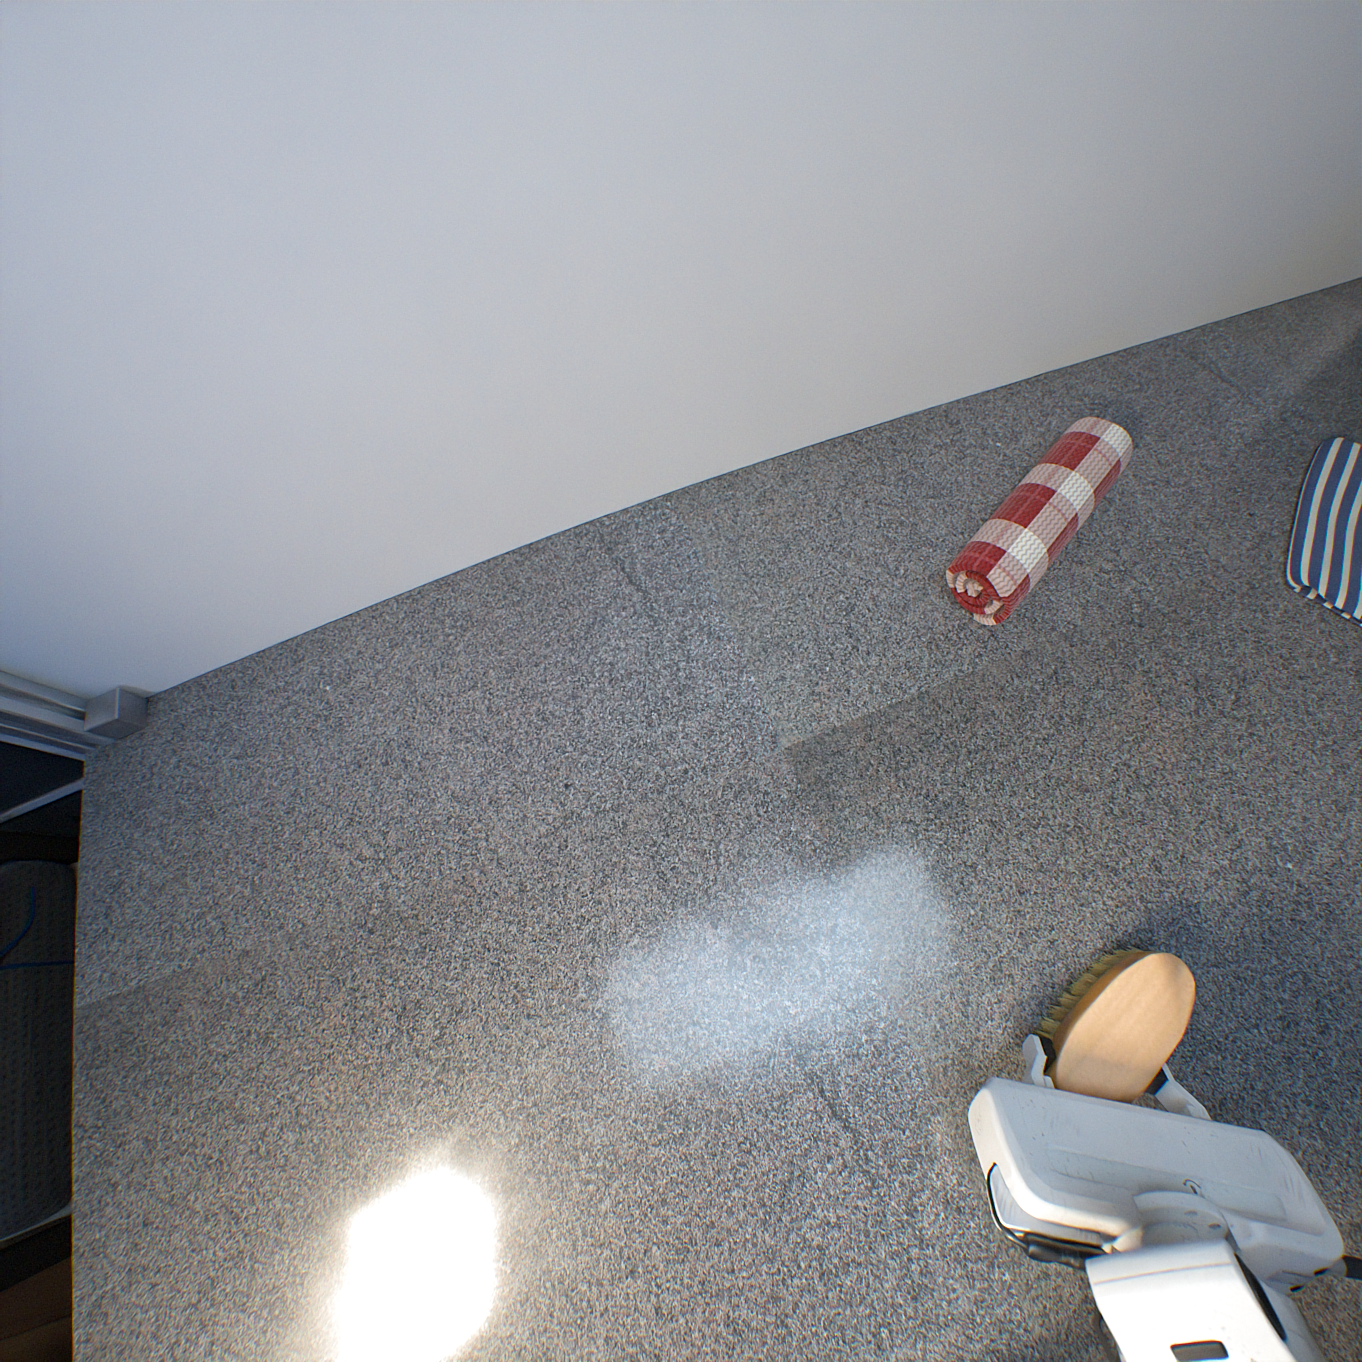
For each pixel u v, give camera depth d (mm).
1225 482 576
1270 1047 387
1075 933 431
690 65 292
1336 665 492
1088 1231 277
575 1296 366
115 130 232
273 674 574
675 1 266
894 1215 372
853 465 615
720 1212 381
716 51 290
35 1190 762
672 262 393
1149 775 471
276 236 293
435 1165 403
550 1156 401
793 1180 385
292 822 513
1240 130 434
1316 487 551
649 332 438
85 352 301
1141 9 331
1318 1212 275
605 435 516
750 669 536
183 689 577
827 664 532
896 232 428
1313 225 567
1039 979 421
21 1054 824
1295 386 621
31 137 223
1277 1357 199
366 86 254
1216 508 565
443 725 538
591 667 549
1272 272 617
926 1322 346
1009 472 598
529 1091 419
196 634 529
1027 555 483
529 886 478
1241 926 420
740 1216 379
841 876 463
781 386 537
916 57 322
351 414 404
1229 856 440
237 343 332
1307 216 551
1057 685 508
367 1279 376
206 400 353
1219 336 658
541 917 468
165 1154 414
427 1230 387
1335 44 389
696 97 307
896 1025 419
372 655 573
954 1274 355
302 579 525
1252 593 526
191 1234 392
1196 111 407
